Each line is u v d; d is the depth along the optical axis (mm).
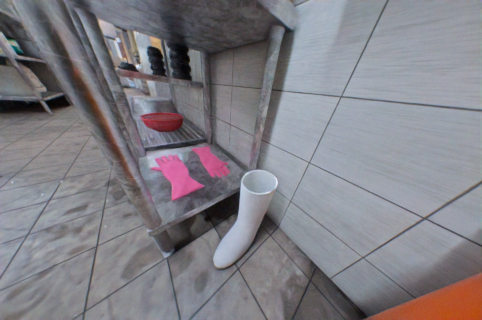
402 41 209
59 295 337
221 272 422
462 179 199
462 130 189
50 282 355
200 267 427
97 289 355
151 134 1393
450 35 178
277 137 465
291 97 383
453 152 199
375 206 293
